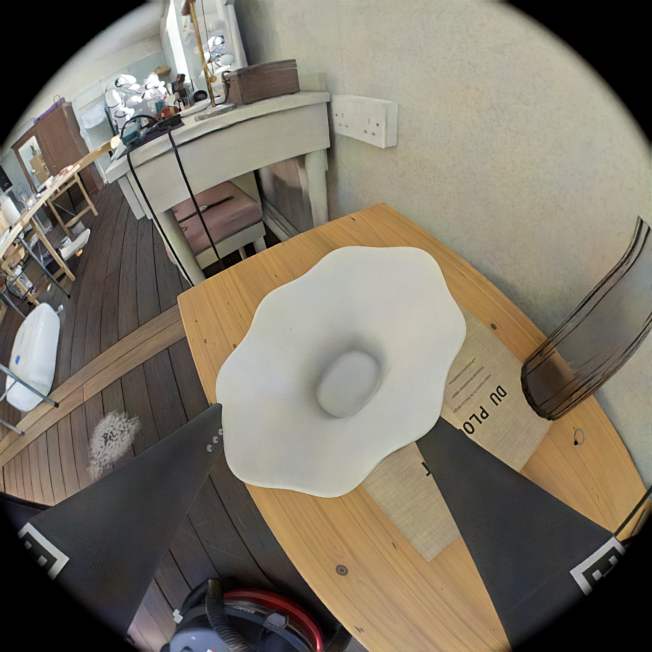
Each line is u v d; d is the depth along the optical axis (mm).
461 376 243
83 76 1378
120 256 1457
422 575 144
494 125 211
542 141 170
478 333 268
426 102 268
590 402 201
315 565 160
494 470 59
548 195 205
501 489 51
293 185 850
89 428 776
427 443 98
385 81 293
